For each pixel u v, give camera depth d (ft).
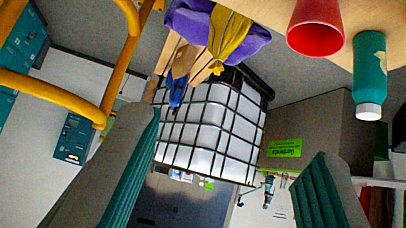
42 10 7.376
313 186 0.252
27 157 9.022
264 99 8.844
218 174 7.200
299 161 8.233
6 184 8.577
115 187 0.170
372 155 7.184
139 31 5.122
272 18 1.641
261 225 11.850
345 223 0.191
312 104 8.553
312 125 8.197
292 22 1.240
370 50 1.381
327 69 6.641
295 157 8.523
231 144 7.338
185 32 3.923
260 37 3.378
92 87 10.447
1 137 8.815
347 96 7.223
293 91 8.797
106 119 4.714
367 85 1.324
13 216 8.454
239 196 10.906
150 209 34.496
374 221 9.799
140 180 0.235
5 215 8.374
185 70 4.493
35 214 8.724
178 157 7.171
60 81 10.015
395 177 10.858
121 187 0.171
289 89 8.730
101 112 4.223
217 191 38.323
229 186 39.135
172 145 7.520
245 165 7.884
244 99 7.853
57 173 9.314
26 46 7.138
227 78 7.277
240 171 7.706
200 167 6.666
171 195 35.881
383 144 8.694
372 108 1.293
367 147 7.158
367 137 7.239
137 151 0.202
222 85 7.194
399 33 1.368
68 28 8.318
